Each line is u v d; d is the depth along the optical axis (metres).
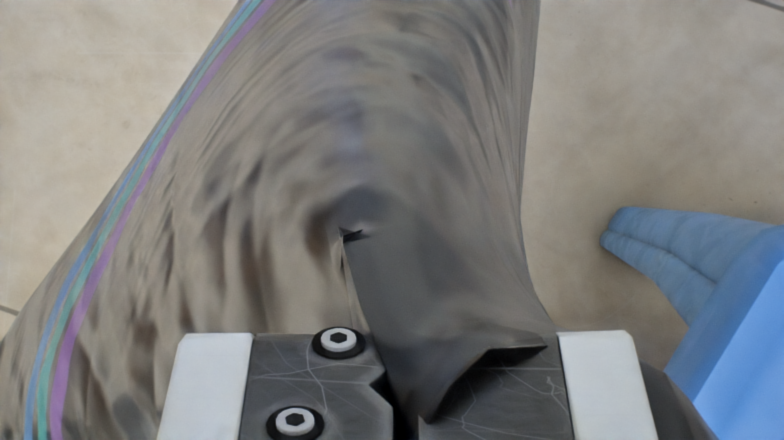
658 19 1.094
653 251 0.865
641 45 1.093
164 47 1.101
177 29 1.101
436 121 0.140
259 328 0.135
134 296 0.182
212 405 0.093
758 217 1.081
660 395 0.108
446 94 0.150
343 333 0.099
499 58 0.189
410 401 0.093
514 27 0.213
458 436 0.090
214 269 0.148
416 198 0.118
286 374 0.096
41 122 1.098
